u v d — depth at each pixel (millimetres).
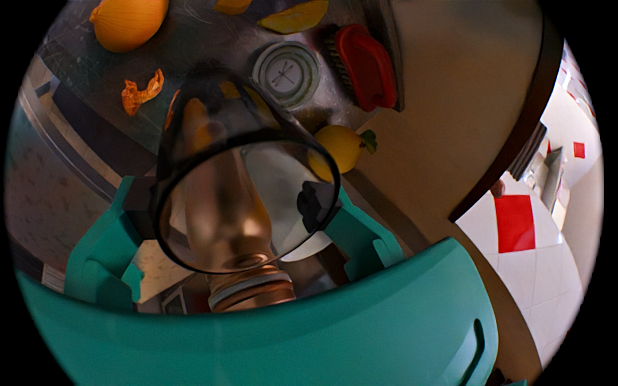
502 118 133
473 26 82
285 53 186
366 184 1238
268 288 85
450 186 366
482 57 105
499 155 164
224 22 132
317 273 876
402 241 1416
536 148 134
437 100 238
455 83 178
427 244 831
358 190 1719
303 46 177
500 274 284
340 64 231
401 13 154
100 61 72
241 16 136
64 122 316
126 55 93
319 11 155
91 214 185
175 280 458
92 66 67
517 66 64
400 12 154
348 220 69
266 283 87
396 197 836
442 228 547
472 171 260
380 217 1602
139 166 641
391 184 779
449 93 203
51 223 104
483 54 100
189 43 130
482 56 103
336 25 189
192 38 128
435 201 489
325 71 239
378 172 830
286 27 158
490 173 202
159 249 344
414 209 711
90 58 59
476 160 234
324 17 174
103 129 425
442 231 561
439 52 161
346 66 215
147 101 144
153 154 656
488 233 359
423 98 267
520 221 295
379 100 260
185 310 1160
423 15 130
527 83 63
